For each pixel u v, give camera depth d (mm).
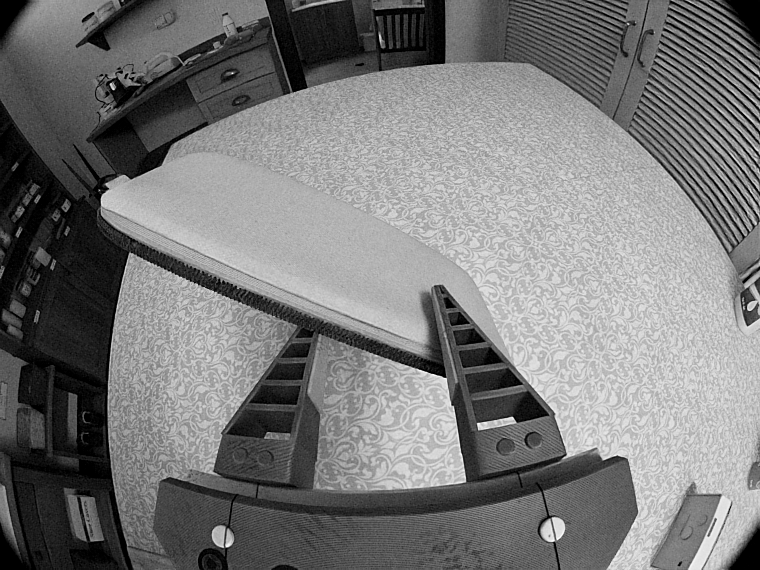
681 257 323
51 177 813
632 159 455
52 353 722
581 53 636
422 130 525
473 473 59
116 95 938
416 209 418
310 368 88
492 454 58
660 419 220
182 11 816
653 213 375
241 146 587
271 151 550
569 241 364
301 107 647
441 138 506
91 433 837
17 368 582
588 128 516
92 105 965
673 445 195
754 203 235
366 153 501
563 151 469
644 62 411
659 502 163
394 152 494
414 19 1891
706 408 198
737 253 330
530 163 453
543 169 444
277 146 557
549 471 54
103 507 617
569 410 258
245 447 65
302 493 59
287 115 633
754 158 190
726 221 352
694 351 245
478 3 1181
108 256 1301
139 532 204
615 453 218
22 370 599
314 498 58
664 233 351
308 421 78
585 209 391
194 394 312
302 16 2311
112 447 271
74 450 793
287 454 63
